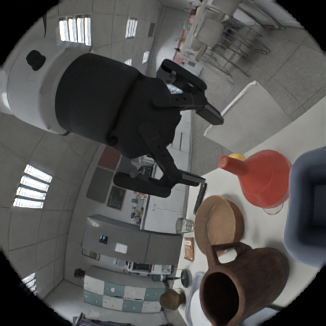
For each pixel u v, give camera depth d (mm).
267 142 231
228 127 463
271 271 58
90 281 897
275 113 282
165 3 1274
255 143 482
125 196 2317
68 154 1429
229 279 115
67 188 1521
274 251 93
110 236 1339
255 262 87
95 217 1513
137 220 1787
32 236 517
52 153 1029
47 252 705
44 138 820
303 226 56
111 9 547
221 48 2064
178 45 3221
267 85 760
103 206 2055
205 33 733
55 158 1112
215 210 371
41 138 769
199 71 3781
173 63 85
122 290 1006
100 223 1379
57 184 1218
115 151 2658
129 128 83
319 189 68
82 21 403
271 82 695
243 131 453
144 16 1325
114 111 58
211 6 782
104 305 662
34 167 716
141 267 1484
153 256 1380
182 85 107
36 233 610
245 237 205
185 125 3014
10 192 331
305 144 115
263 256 92
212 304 67
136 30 1548
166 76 92
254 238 178
